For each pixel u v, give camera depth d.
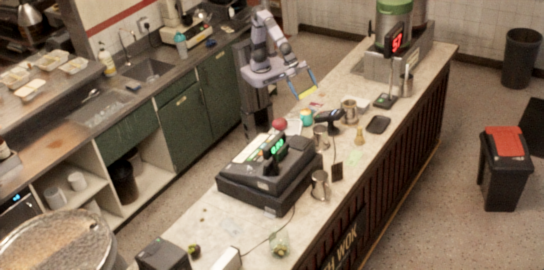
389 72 3.207
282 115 4.771
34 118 3.441
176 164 4.012
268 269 2.203
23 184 2.913
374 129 2.904
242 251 2.295
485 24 4.839
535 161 3.952
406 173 3.562
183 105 3.876
